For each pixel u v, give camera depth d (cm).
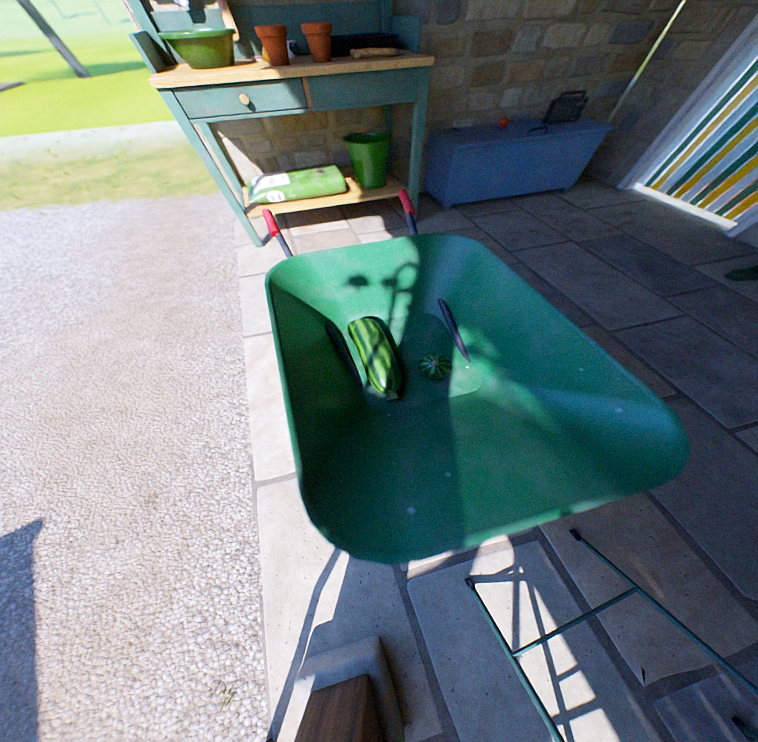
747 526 74.3
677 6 147.4
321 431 45.8
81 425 99.9
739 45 134.5
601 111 189.0
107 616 67.6
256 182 157.3
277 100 109.2
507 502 35.3
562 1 134.5
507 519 32.9
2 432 99.2
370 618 65.7
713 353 109.8
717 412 94.5
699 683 57.9
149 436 96.3
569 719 55.5
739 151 150.2
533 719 55.7
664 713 55.6
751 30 129.8
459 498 37.3
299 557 73.4
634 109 181.1
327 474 40.2
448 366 66.3
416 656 61.6
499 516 33.5
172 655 63.1
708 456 85.7
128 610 68.1
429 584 69.1
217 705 58.3
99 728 56.9
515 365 63.1
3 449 95.2
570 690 57.8
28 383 112.2
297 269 70.1
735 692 57.0
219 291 145.3
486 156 163.4
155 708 58.3
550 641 62.3
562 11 137.8
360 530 33.7
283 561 73.0
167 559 74.3
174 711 58.0
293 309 65.9
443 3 125.6
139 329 129.6
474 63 148.7
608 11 142.2
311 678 55.9
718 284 135.4
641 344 113.9
